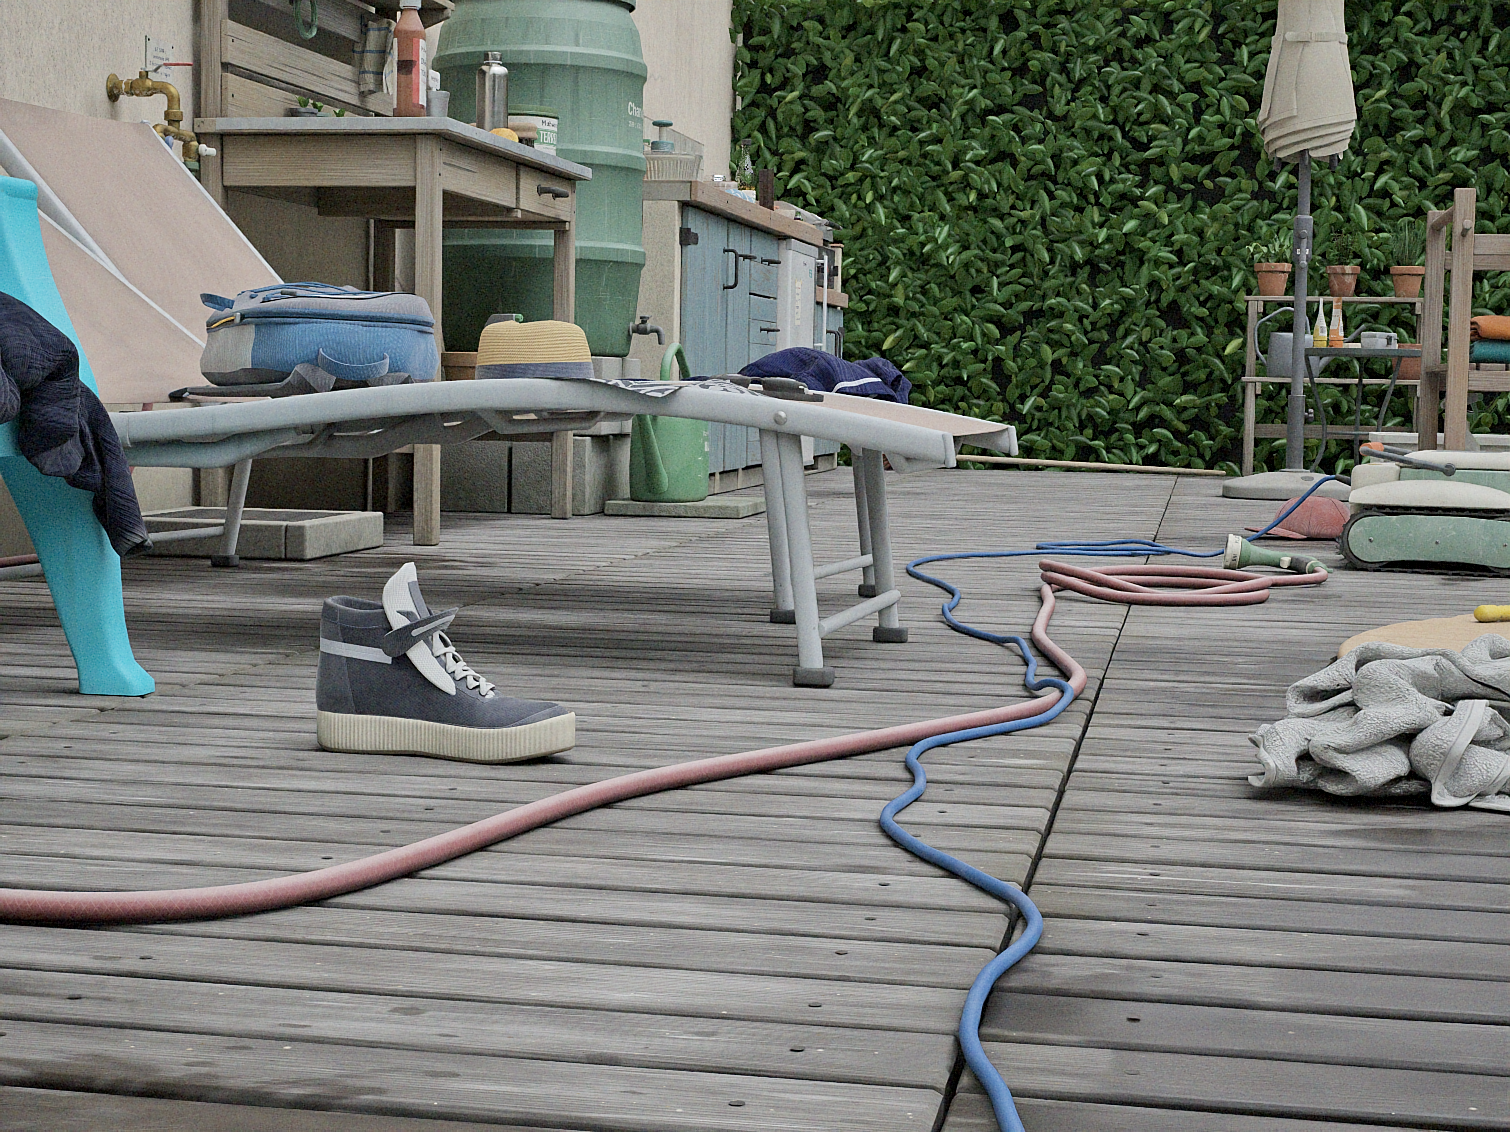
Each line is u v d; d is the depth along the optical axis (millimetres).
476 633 3196
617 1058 1207
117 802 1903
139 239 3861
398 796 1960
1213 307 9958
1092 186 9926
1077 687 2616
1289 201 9868
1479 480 4556
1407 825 1910
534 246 5919
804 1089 1158
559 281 5772
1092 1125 1111
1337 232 9847
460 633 3200
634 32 6080
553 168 5488
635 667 2849
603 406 2715
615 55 5973
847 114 10109
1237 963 1441
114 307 3324
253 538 4369
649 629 3280
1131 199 9996
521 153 5216
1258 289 9847
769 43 10137
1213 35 9884
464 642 3096
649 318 6604
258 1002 1302
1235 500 7506
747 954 1434
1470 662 2105
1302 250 7607
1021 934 1497
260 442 2851
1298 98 7521
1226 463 9918
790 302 8075
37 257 2566
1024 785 2063
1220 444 9953
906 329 10088
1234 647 3208
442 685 2134
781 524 3386
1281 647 3207
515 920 1508
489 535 5179
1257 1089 1174
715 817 1878
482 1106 1124
